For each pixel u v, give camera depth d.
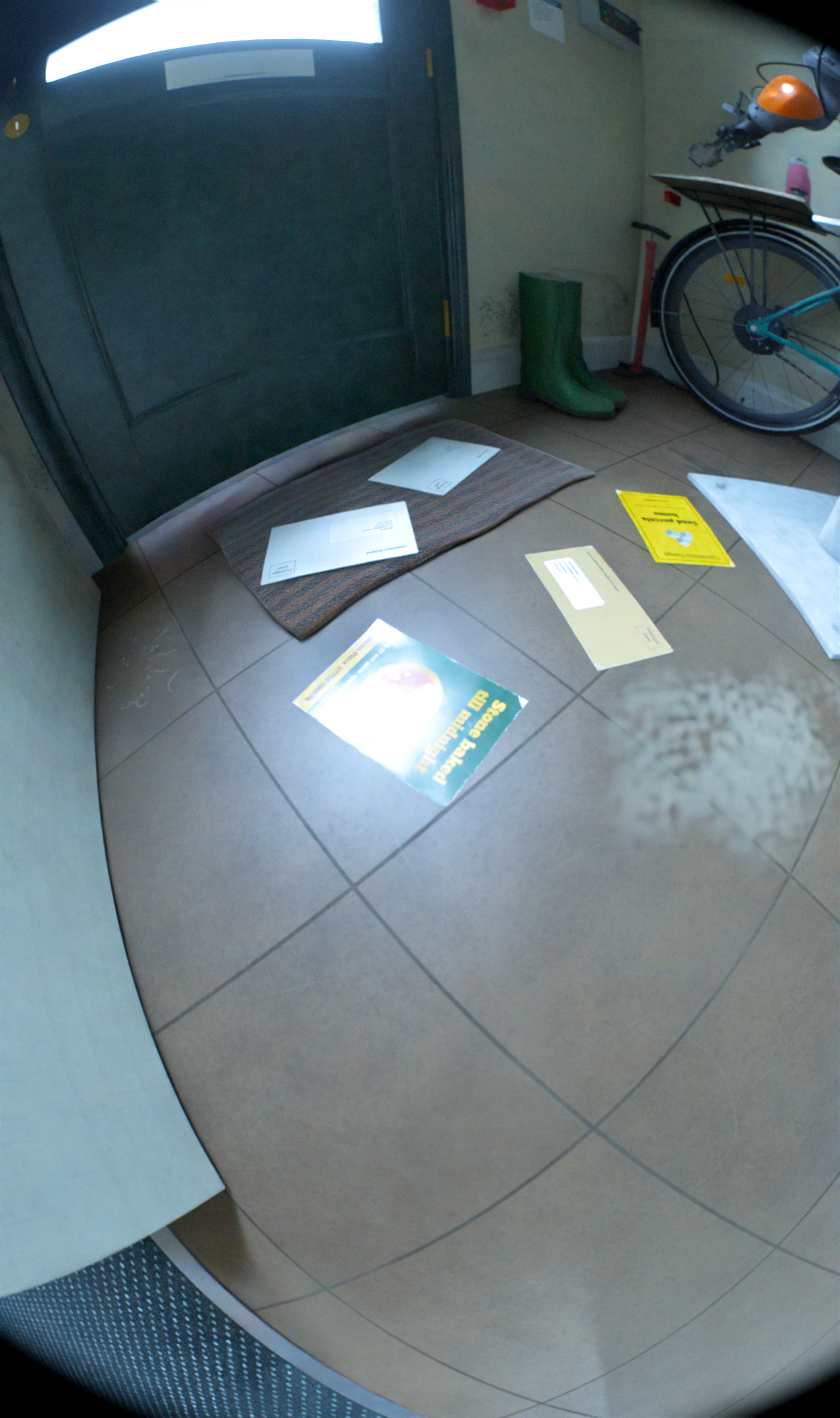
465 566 0.595
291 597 0.568
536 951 0.331
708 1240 0.143
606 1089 0.259
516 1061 0.280
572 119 0.393
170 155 0.200
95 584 0.617
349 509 0.692
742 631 0.514
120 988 0.279
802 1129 0.192
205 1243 0.155
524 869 0.372
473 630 0.527
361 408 0.894
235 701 0.488
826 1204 0.122
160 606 0.602
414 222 0.574
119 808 0.415
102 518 0.641
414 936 0.344
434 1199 0.210
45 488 0.522
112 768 0.444
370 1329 0.107
